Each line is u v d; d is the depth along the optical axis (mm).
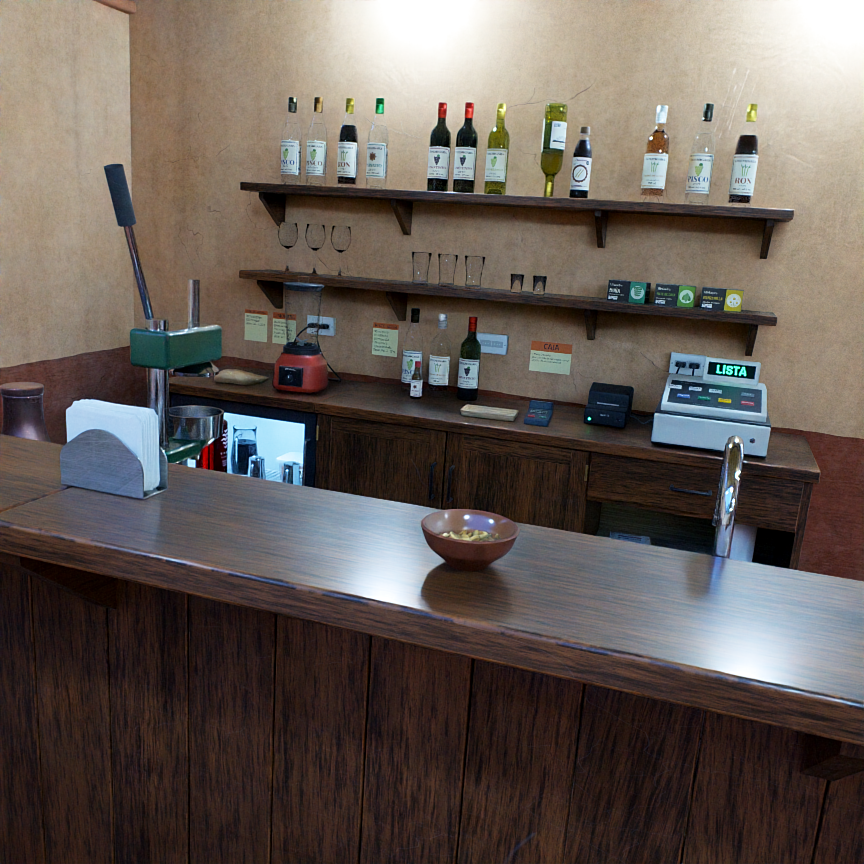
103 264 3401
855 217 2656
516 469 2673
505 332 3102
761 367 2837
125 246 3510
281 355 2983
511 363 3118
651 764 987
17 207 2952
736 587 921
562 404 3085
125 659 1223
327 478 2898
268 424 3424
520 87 2909
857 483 2811
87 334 3369
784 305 2775
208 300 3485
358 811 1141
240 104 3262
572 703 1004
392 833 1129
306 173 3074
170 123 3378
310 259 3298
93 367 3427
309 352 2968
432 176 2923
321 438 2875
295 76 3166
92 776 1294
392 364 3274
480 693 1042
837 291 2715
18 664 1297
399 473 2810
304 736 1145
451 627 805
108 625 1221
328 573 886
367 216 3185
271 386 3072
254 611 1130
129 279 3562
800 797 937
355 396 2991
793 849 951
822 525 2874
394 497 2835
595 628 799
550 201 2739
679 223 2830
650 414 2913
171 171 3420
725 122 2722
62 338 3243
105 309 3448
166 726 1223
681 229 2832
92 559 935
